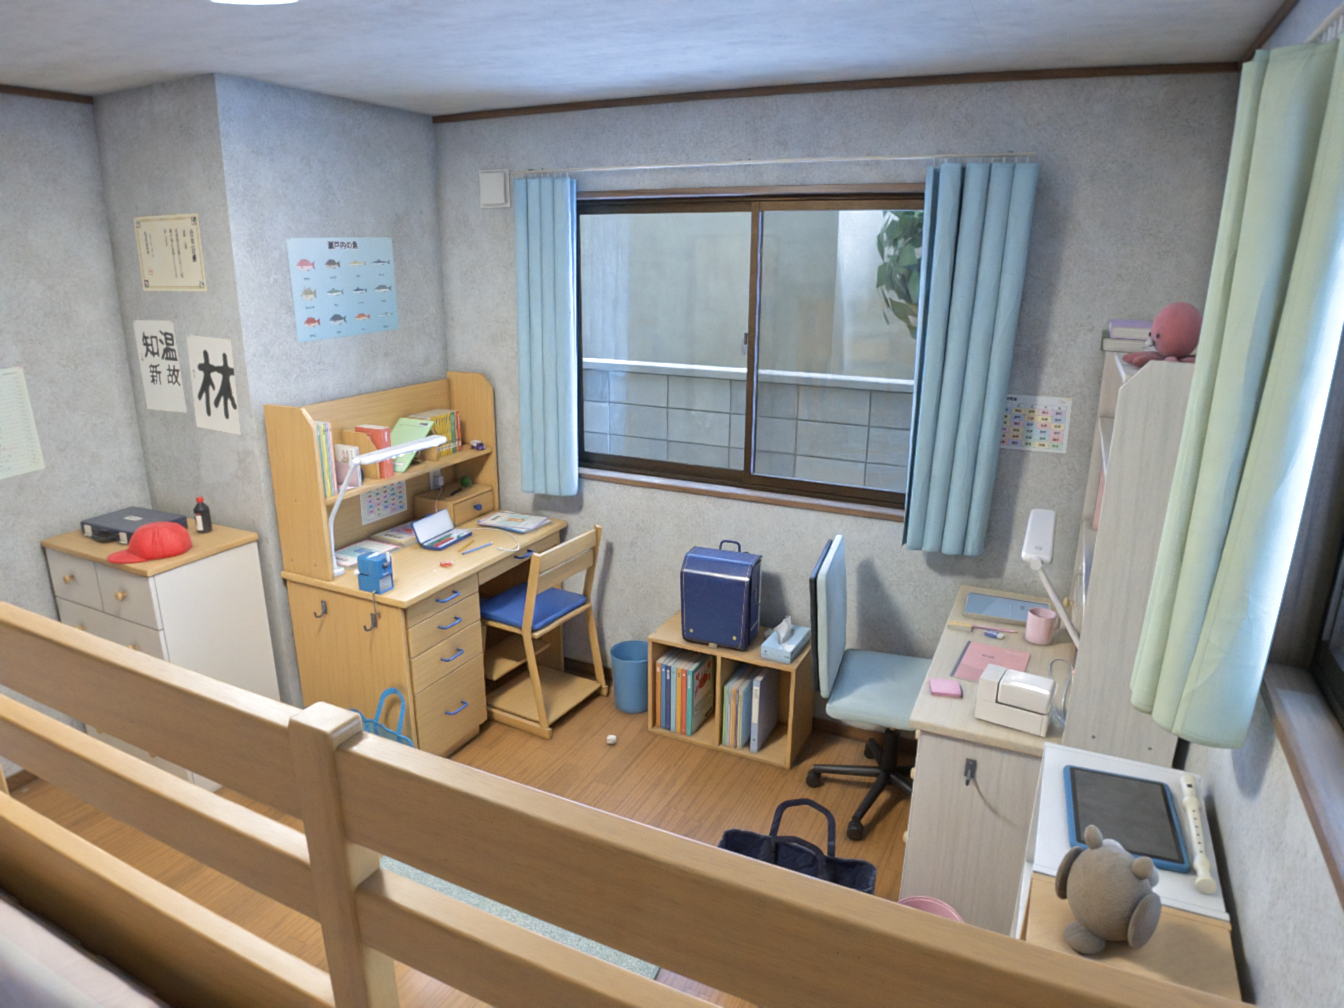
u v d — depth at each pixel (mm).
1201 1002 319
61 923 769
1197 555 1210
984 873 2087
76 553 2736
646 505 3429
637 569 3528
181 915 661
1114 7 1800
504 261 3430
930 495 2764
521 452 3435
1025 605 2694
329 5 1862
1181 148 2330
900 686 2767
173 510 3164
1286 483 1091
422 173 3389
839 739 3283
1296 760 1062
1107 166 2424
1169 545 1264
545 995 469
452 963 500
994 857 2064
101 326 2953
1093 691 1856
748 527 3252
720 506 3282
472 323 3579
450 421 3495
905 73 2545
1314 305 1018
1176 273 2417
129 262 2915
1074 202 2488
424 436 3289
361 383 3250
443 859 476
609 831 425
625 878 417
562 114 3150
